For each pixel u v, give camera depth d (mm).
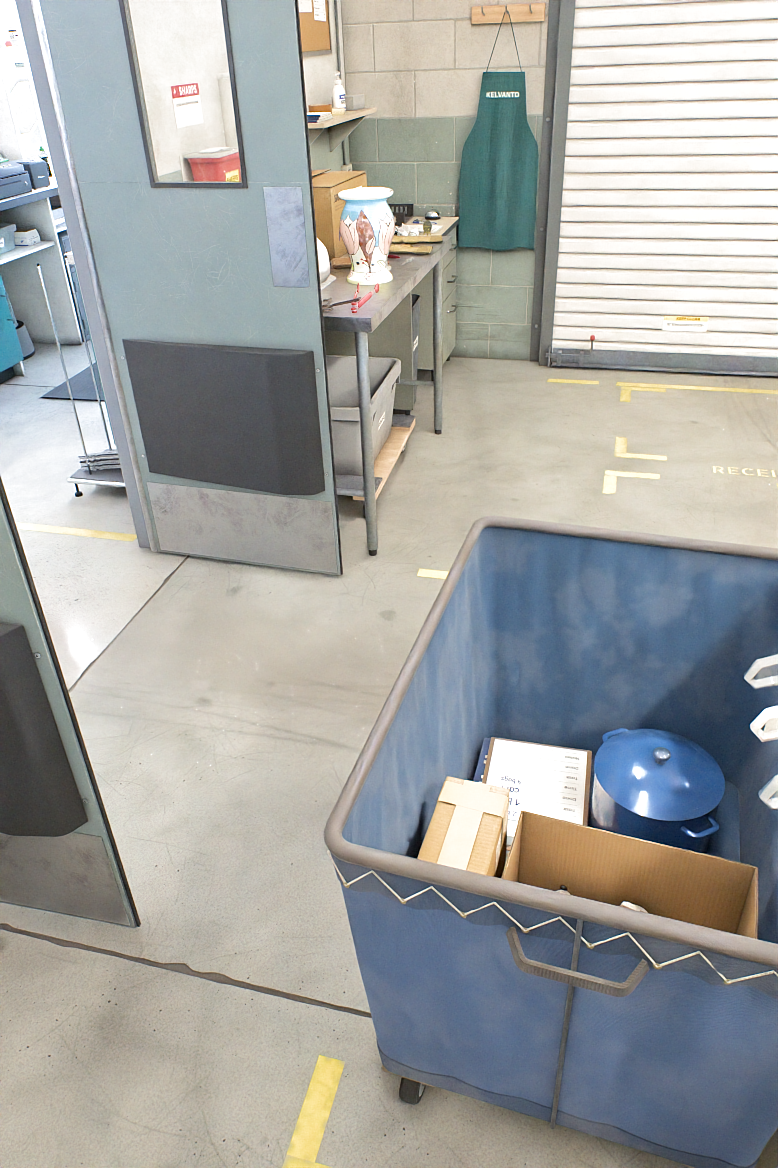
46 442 4056
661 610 1760
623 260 4334
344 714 2345
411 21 4066
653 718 1891
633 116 3990
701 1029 1032
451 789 1501
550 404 4225
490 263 4566
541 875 1605
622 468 3583
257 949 1748
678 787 1601
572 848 1538
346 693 2420
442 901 1062
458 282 4660
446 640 1583
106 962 1736
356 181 3317
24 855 1721
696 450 3707
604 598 1783
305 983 1681
